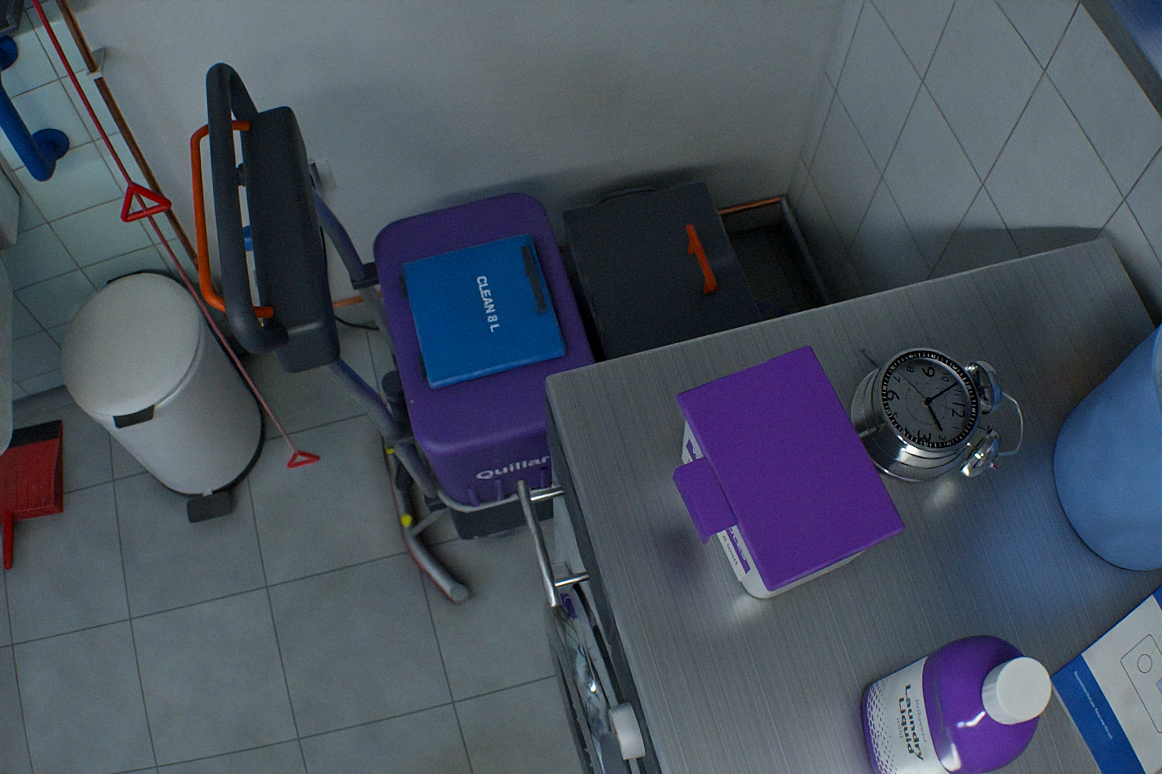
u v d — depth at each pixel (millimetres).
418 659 1772
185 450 1686
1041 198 1192
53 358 1795
